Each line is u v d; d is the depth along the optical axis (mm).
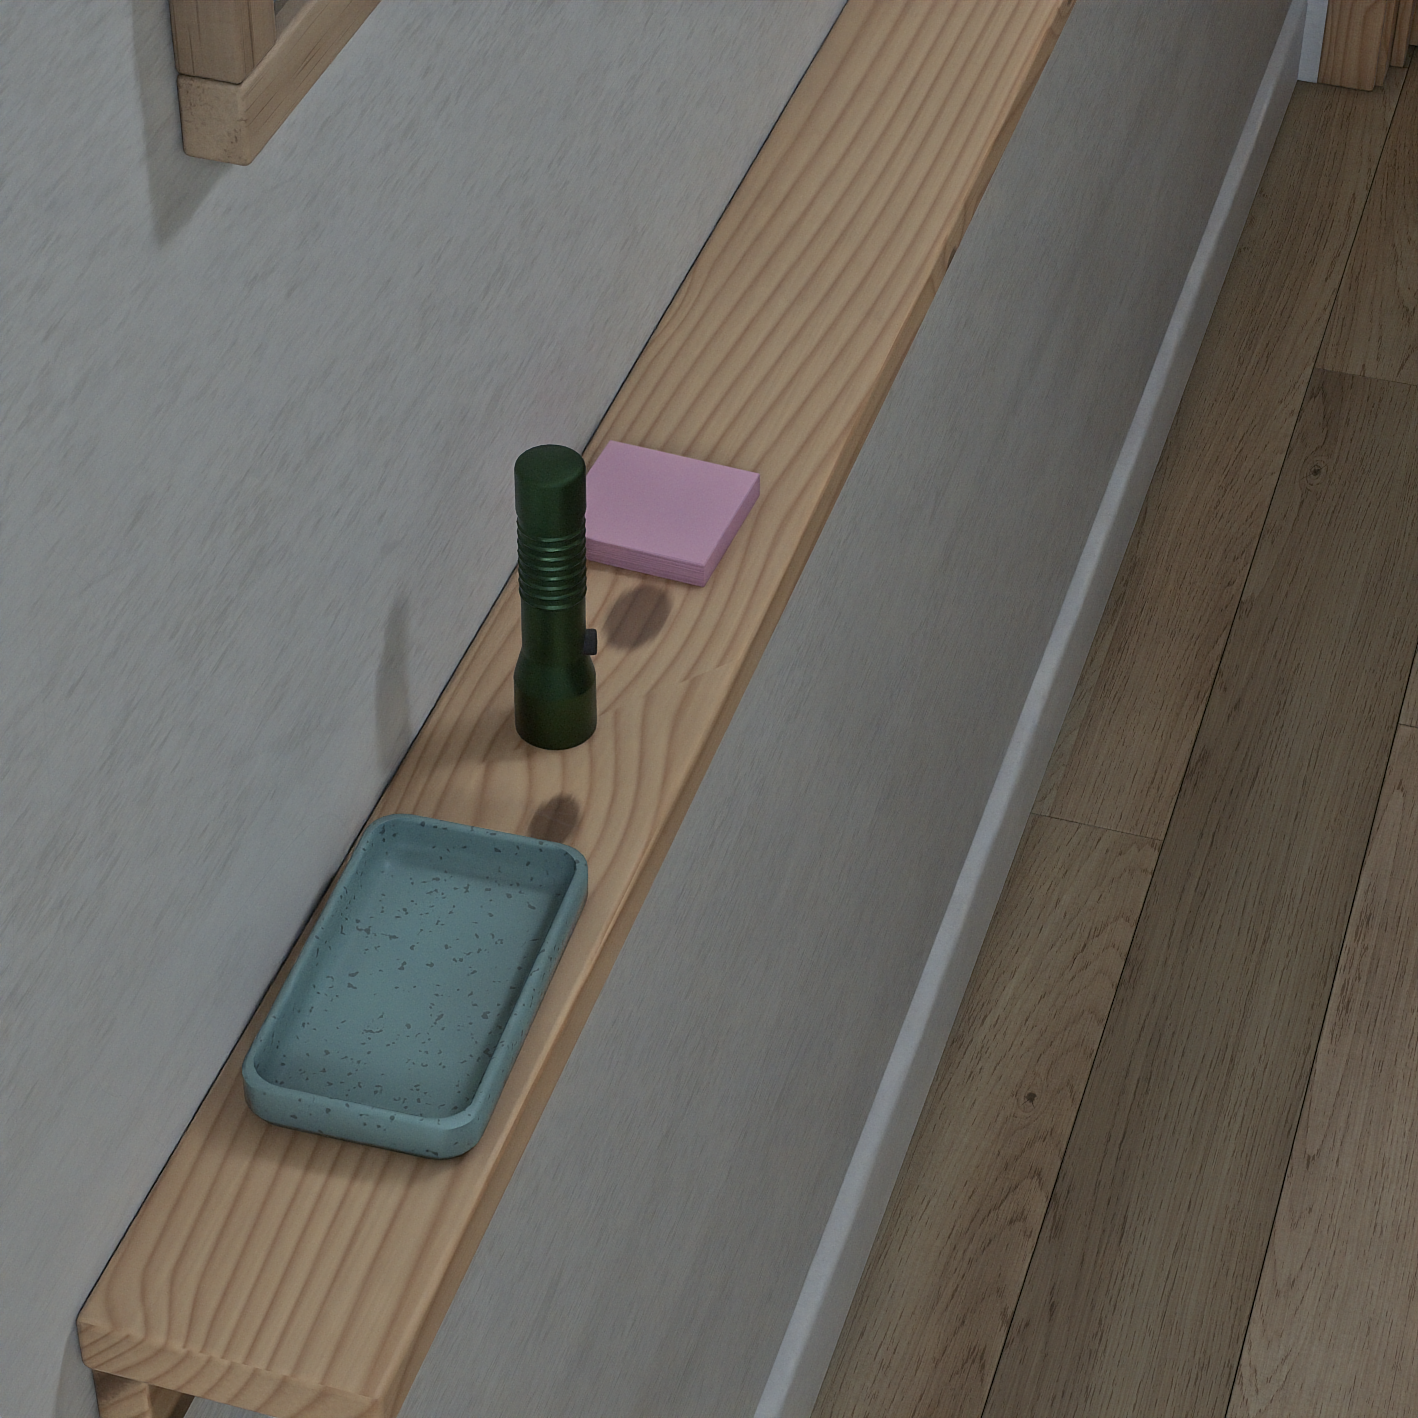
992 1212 2370
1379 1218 2369
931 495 2060
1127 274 2707
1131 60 2494
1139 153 2633
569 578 1131
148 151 872
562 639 1146
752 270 1403
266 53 881
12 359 820
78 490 872
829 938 2030
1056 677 2676
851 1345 2279
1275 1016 2518
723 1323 1952
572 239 1243
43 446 847
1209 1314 2302
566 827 1142
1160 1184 2391
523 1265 1478
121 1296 987
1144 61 2559
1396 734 2764
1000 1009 2521
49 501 857
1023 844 2659
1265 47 3340
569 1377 1606
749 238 1422
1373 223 3353
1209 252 3135
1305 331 3208
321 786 1098
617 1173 1616
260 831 1052
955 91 1515
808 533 1278
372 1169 1025
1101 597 2849
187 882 1001
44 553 860
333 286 1018
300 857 1093
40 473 848
